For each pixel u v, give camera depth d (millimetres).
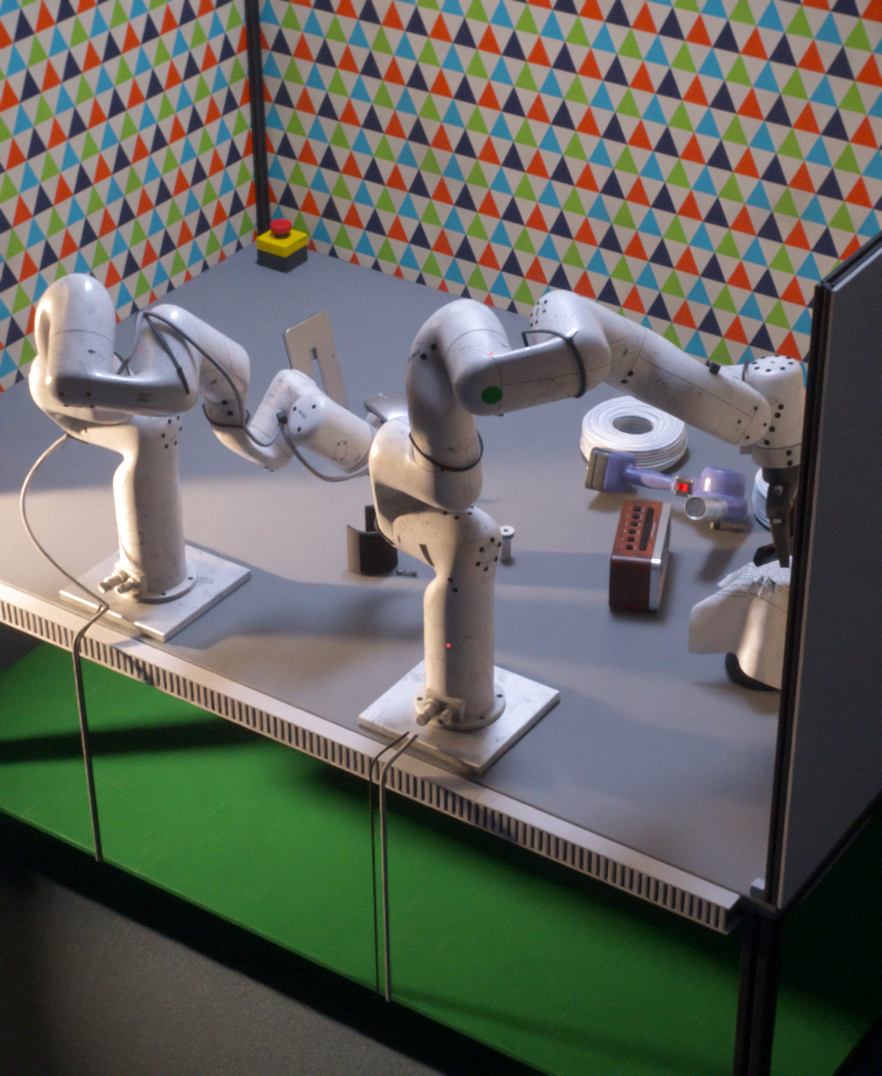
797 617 2732
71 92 3972
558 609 3510
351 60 4233
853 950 3660
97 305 3100
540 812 3127
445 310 2973
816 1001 3568
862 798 3106
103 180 4109
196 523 3708
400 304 4317
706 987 3594
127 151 4140
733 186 3898
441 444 2997
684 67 3846
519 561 3617
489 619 3188
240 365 3208
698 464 3851
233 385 3146
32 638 4754
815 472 2623
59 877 4156
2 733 4118
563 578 3578
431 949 3664
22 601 3536
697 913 3009
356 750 3239
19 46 3834
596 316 2946
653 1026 3526
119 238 4193
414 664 3397
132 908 4089
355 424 3308
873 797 3145
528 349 2874
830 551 2723
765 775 3186
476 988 3593
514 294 4269
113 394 3078
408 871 3815
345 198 4392
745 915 3019
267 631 3465
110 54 4025
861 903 3749
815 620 2750
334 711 3305
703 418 2997
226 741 4097
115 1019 3867
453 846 3866
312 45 4268
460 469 3019
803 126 3771
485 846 3866
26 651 4717
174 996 3911
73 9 3914
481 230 4244
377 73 4213
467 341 2908
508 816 3125
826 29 3669
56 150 3984
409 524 3137
